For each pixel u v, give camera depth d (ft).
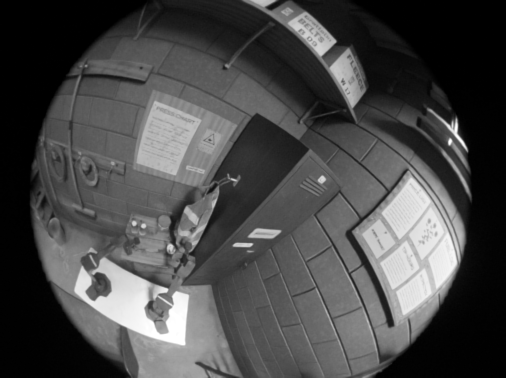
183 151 2.439
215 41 1.127
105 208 2.505
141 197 2.834
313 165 1.403
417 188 0.896
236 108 2.210
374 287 1.109
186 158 2.572
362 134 1.813
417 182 0.900
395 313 0.529
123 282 1.865
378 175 1.534
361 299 1.193
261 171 1.756
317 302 1.754
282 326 2.033
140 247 2.578
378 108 1.463
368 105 1.660
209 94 1.869
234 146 2.654
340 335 1.064
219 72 1.605
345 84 1.359
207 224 2.805
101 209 2.449
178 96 1.700
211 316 3.771
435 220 0.523
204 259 2.579
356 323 1.000
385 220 1.309
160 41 0.751
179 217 3.373
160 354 1.339
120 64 0.635
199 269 2.826
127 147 1.887
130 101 1.329
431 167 0.647
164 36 0.700
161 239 3.161
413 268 0.663
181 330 1.886
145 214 3.263
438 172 0.512
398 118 1.122
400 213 1.115
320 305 1.683
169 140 2.169
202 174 2.984
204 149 2.570
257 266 3.225
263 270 3.014
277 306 2.351
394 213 1.203
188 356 1.843
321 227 2.238
